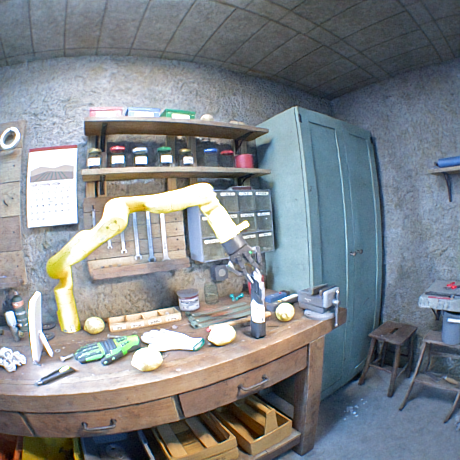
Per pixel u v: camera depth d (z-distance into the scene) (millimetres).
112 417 528
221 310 1204
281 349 842
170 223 1259
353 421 1149
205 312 1177
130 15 813
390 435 904
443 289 1162
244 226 894
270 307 1140
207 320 1084
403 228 1610
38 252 940
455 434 622
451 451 513
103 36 907
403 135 1516
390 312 1708
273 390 1638
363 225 1564
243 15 955
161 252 1233
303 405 946
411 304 1550
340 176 1440
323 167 1358
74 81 1001
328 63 1421
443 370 1220
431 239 1415
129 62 1160
